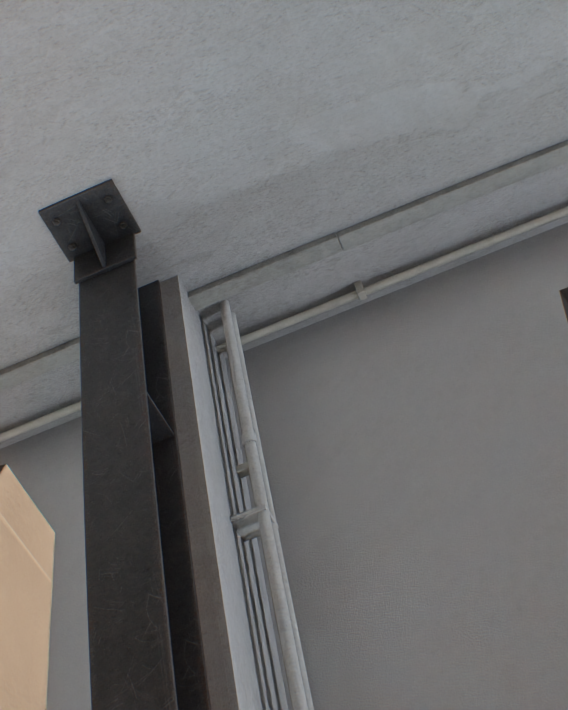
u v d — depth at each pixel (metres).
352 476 3.142
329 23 3.019
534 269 3.469
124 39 2.957
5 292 3.411
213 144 3.202
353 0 2.986
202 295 3.497
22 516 0.107
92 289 3.215
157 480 2.836
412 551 2.883
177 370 3.138
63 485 3.558
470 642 2.629
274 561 2.731
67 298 3.462
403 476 3.074
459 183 3.406
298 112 3.179
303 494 3.161
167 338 3.259
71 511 3.459
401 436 3.181
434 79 3.175
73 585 3.232
